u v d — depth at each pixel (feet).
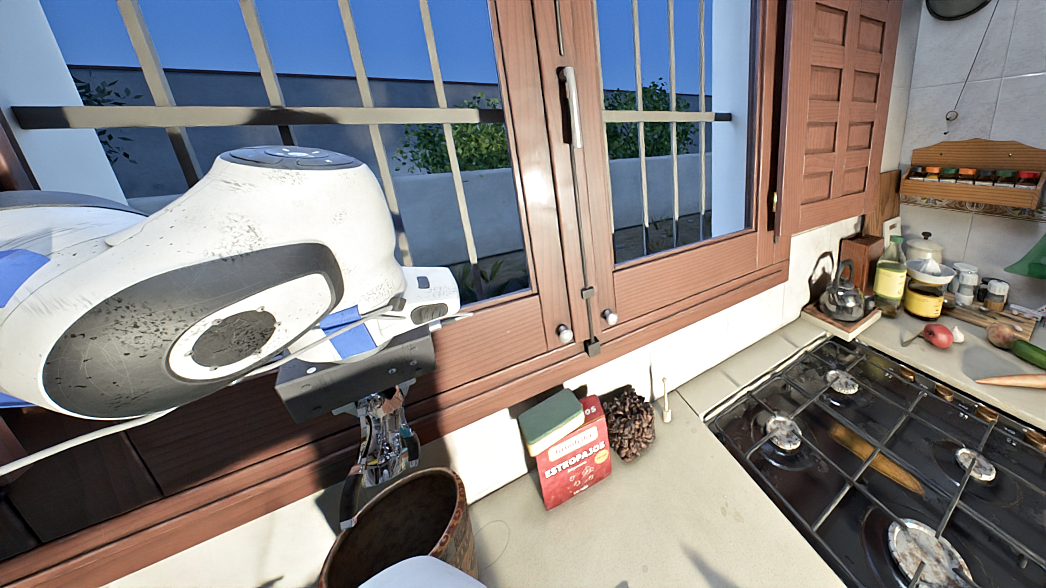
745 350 2.902
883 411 2.295
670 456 1.954
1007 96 3.220
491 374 1.597
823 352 2.947
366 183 0.773
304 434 1.220
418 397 1.425
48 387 0.408
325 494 1.353
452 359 1.477
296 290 0.624
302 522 1.324
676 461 1.922
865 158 2.929
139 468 0.994
